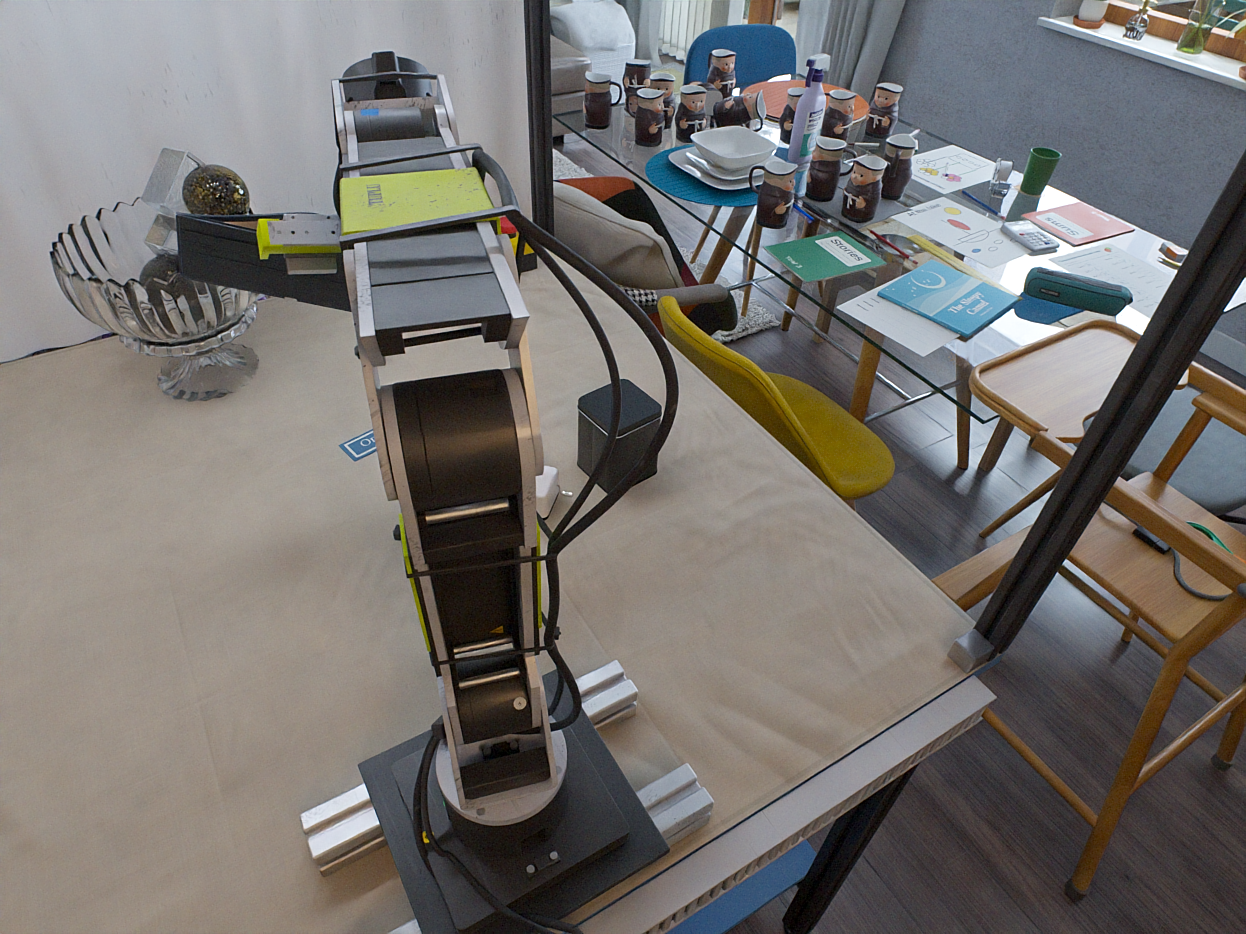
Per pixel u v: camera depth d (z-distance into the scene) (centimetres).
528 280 131.0
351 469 96.8
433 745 57.5
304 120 112.6
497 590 48.9
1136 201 291.9
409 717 73.1
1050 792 164.0
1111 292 157.3
